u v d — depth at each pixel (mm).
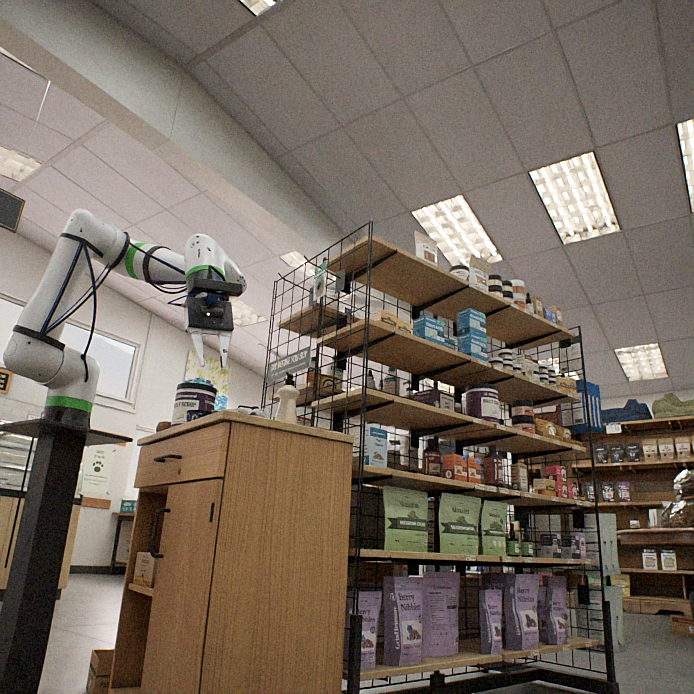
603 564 2342
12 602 1439
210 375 9183
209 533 1277
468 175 5086
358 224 5917
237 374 9754
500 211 5461
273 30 4031
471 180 5137
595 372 8365
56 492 1547
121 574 7312
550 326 2540
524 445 2381
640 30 3659
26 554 1469
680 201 5005
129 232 6610
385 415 1982
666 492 6044
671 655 3186
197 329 1363
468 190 5251
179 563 1368
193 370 8902
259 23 3984
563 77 4063
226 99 4658
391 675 1515
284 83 4444
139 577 1666
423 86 4303
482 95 4305
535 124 4482
